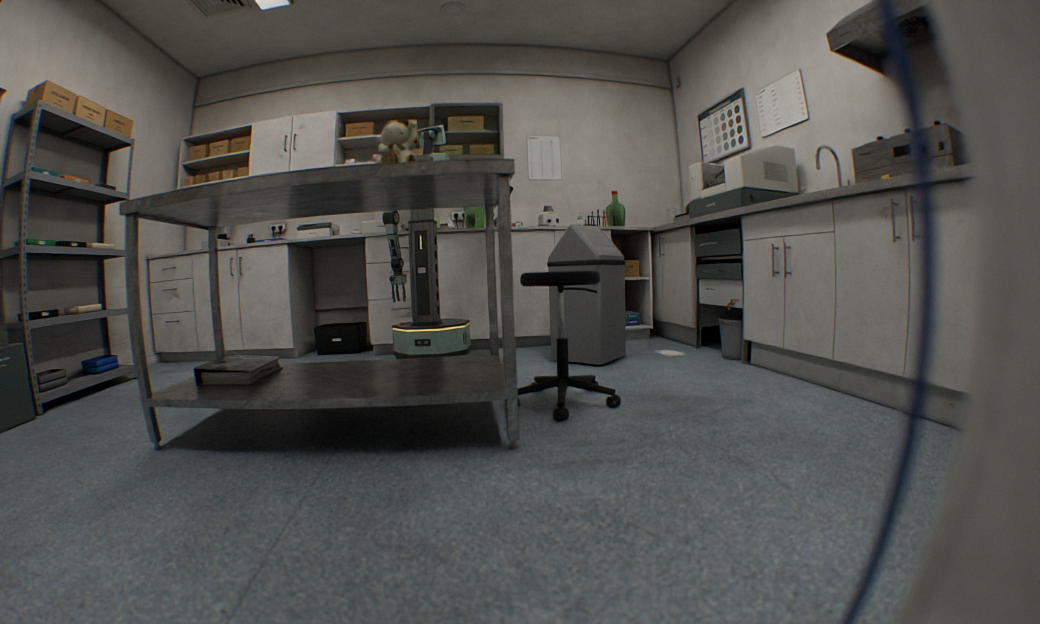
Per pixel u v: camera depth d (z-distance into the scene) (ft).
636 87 12.369
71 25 3.900
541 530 2.801
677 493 3.173
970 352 2.949
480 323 10.232
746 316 7.359
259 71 10.315
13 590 0.870
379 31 9.993
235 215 4.816
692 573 2.157
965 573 0.337
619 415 5.238
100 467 2.901
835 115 6.329
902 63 0.453
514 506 3.156
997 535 0.300
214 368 4.369
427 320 8.549
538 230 10.261
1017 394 0.312
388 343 9.907
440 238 9.893
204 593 1.727
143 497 2.604
